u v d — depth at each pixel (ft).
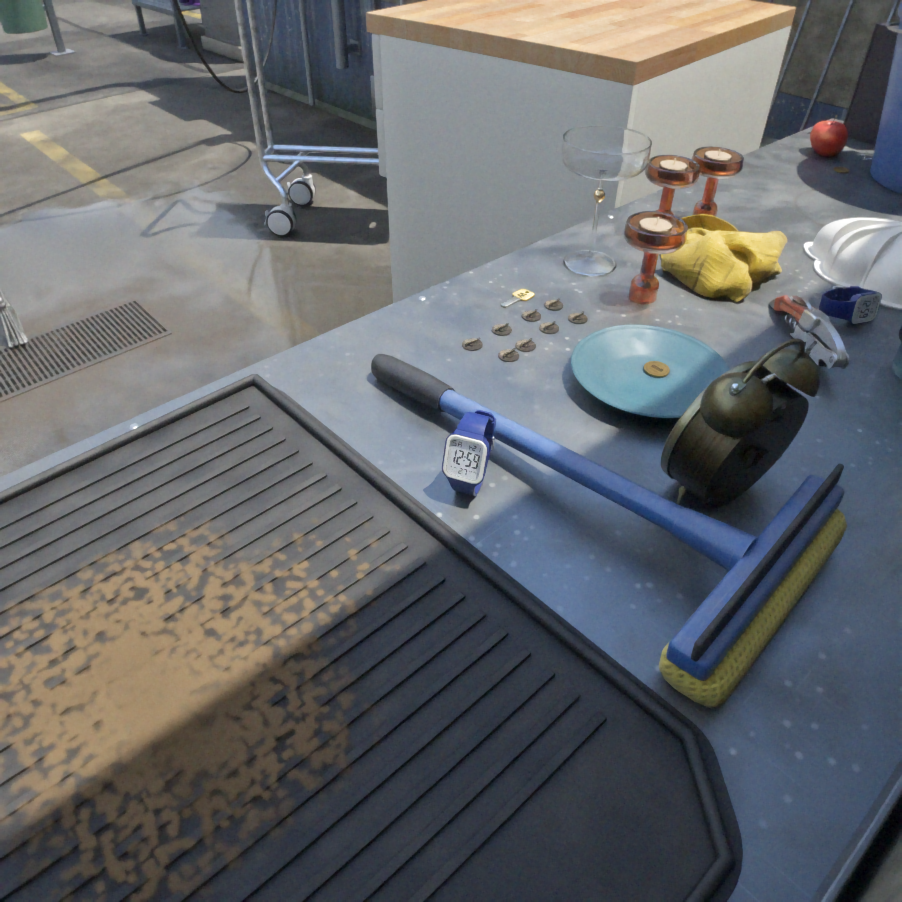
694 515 1.723
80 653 1.595
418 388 2.251
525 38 4.214
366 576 1.780
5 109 13.582
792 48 6.185
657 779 1.396
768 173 3.907
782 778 1.409
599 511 1.970
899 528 1.918
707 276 2.820
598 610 1.723
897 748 1.451
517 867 1.276
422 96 4.898
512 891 1.246
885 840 1.325
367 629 1.654
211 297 7.895
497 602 1.721
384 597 1.732
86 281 8.198
